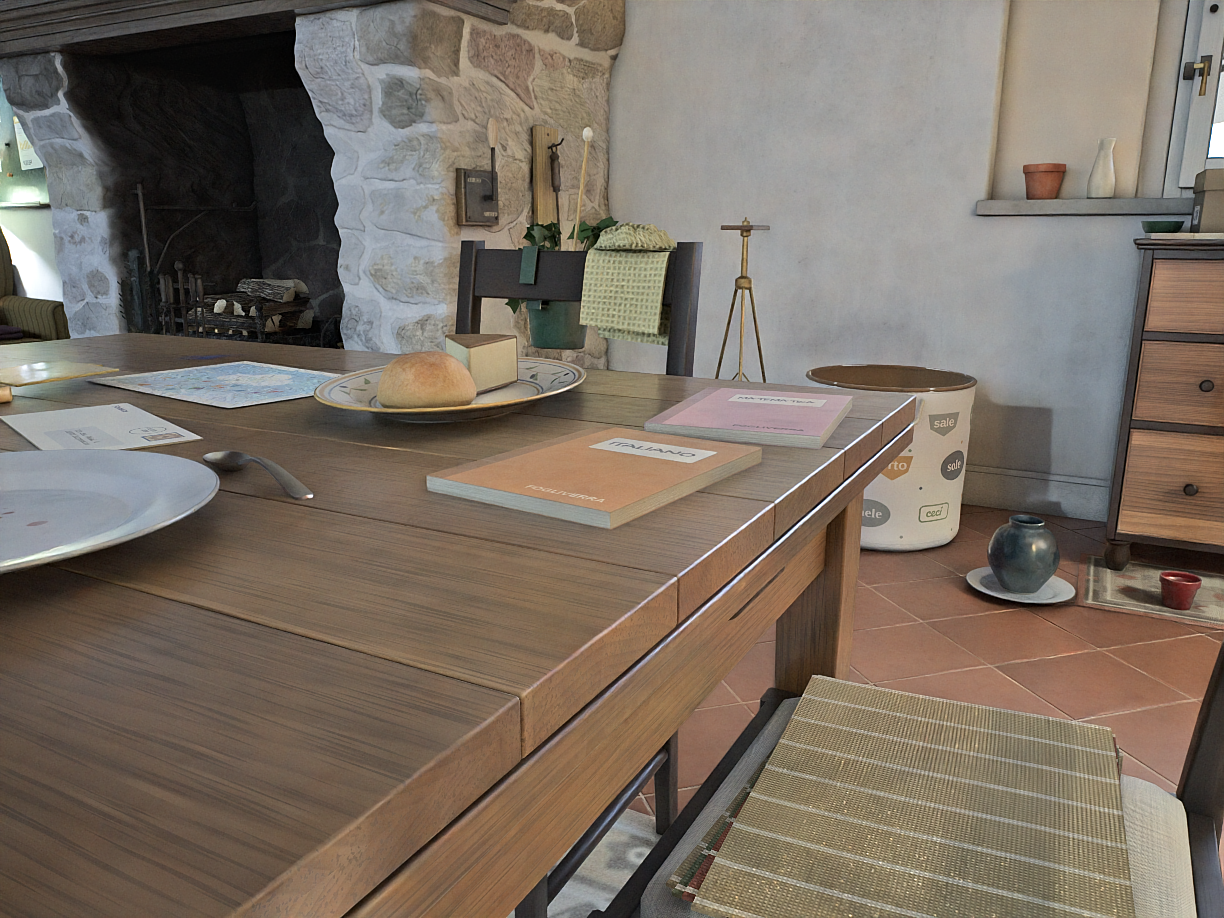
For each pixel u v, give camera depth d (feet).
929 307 10.649
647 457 2.217
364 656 1.252
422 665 1.227
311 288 13.688
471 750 1.063
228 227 13.498
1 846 0.863
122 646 1.281
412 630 1.335
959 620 7.577
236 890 0.806
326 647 1.279
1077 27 9.750
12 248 18.765
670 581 1.529
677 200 11.830
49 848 0.860
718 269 11.759
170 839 0.873
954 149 10.188
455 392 2.748
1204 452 8.087
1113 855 2.219
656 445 2.343
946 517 9.226
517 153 10.329
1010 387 10.414
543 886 3.534
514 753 1.148
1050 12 9.837
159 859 0.845
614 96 11.946
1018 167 10.277
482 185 9.699
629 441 2.387
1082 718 6.054
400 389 2.707
